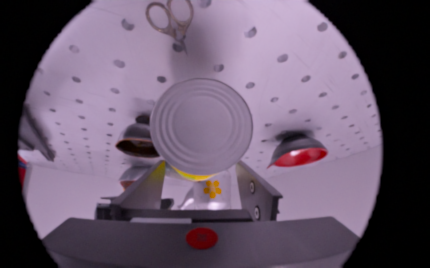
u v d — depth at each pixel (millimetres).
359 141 349
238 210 65
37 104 222
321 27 129
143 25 132
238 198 835
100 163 517
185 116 115
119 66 176
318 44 142
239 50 157
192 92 120
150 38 144
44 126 288
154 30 137
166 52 159
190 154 109
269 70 179
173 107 116
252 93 216
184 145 111
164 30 136
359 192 398
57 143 367
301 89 204
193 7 119
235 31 138
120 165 534
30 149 309
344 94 205
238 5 117
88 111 250
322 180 505
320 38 135
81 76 182
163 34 141
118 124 291
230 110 118
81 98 220
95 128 303
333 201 461
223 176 525
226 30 138
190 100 118
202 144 111
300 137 303
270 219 67
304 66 170
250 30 147
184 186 902
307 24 124
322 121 275
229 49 156
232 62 171
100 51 153
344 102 222
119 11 118
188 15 125
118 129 308
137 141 295
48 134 321
